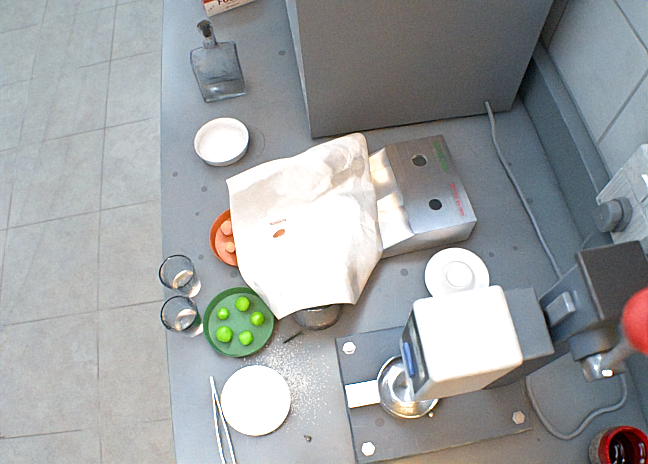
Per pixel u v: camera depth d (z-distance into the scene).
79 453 1.469
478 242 0.742
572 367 0.660
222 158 0.819
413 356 0.434
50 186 1.886
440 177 0.714
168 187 0.801
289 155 0.817
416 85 0.741
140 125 1.989
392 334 0.670
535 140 0.815
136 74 2.110
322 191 0.684
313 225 0.669
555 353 0.447
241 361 0.682
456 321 0.389
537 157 0.801
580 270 0.336
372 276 0.726
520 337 0.391
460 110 0.814
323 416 0.648
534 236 0.743
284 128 0.840
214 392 0.661
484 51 0.693
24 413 1.523
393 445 0.611
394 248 0.710
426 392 0.425
